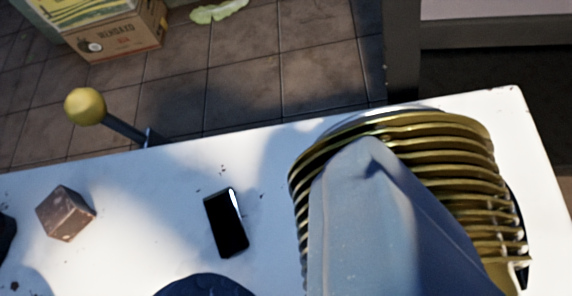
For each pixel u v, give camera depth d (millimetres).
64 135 1581
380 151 61
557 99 947
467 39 552
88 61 1728
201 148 324
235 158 311
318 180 60
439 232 50
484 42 552
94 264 296
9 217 329
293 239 269
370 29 1454
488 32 534
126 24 1554
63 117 1634
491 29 529
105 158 344
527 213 240
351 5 1536
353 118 189
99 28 1560
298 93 1393
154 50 1691
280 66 1476
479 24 524
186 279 81
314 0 1594
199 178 310
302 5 1602
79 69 1760
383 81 1331
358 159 55
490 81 1016
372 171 52
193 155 322
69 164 352
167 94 1545
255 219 283
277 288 256
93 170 341
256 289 259
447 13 552
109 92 1635
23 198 346
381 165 56
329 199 51
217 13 1689
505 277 153
